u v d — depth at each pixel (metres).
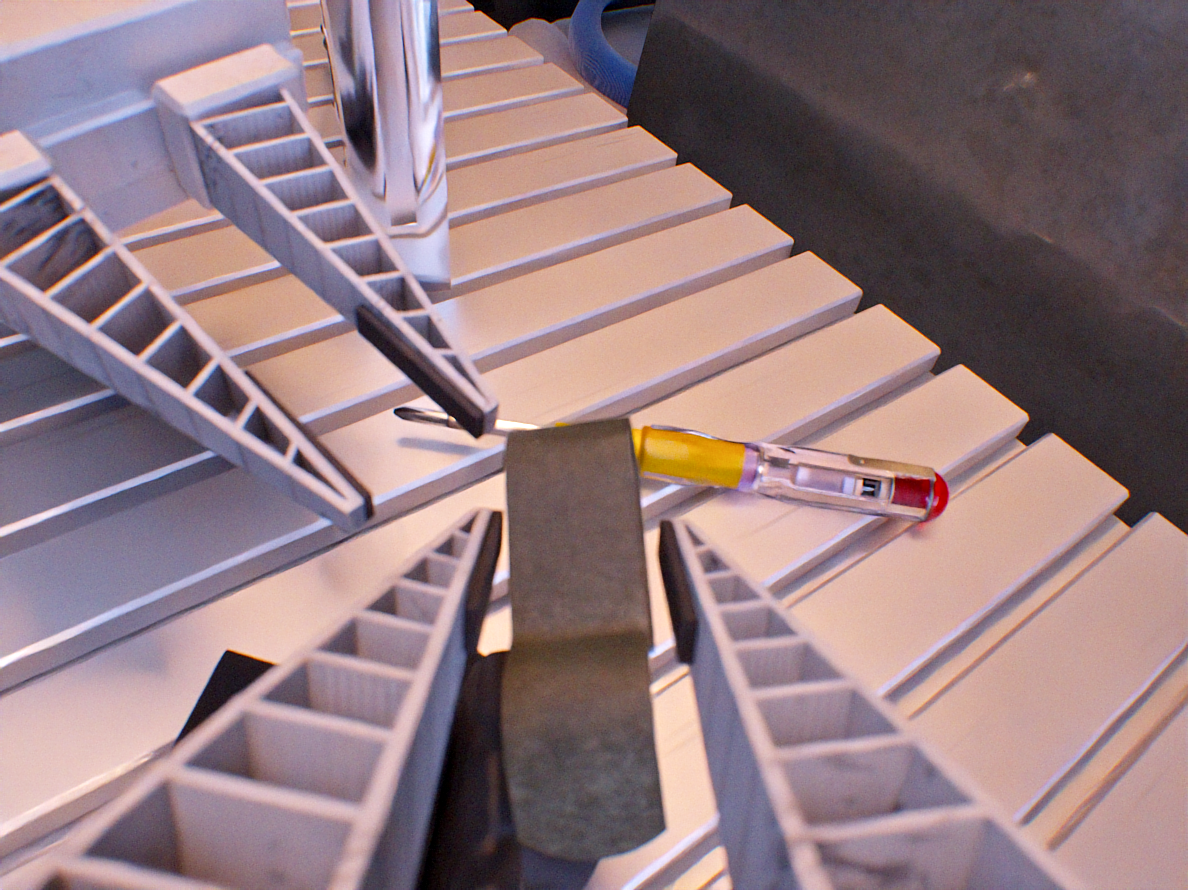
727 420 0.270
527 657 0.109
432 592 0.094
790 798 0.061
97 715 0.183
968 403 0.289
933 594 0.230
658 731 0.195
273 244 0.153
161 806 0.058
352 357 0.273
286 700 0.074
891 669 0.213
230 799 0.057
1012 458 0.273
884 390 0.300
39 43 0.135
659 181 0.373
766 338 0.307
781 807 0.060
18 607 0.199
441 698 0.082
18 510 0.218
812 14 0.419
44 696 0.185
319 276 0.147
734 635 0.097
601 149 0.388
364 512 0.121
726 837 0.075
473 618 0.097
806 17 0.422
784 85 0.444
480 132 0.388
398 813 0.062
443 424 0.242
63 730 0.180
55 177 0.135
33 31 0.135
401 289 0.144
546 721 0.102
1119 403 0.349
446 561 0.103
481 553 0.111
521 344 0.290
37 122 0.143
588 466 0.121
